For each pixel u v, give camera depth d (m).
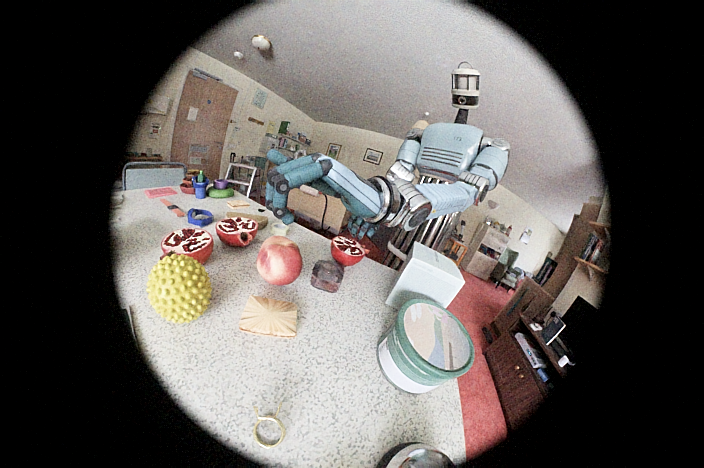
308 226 2.345
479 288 2.259
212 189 0.421
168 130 0.777
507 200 2.664
